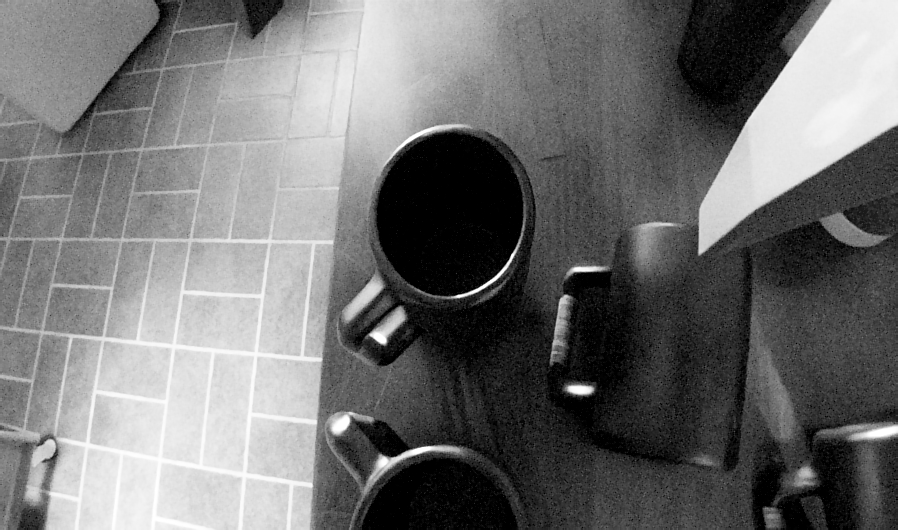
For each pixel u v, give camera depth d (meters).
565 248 0.333
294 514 1.146
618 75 0.362
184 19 1.600
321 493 0.310
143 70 1.564
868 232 0.287
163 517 1.173
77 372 1.305
